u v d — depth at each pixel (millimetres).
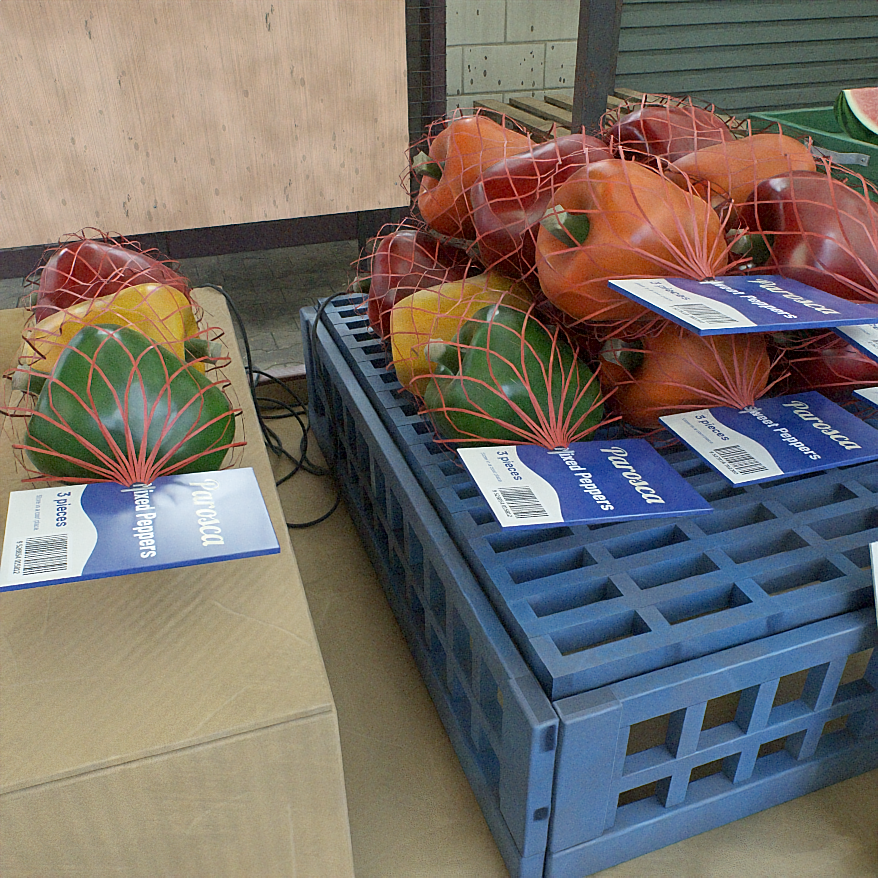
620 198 332
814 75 4270
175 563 267
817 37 4168
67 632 295
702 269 324
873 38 4298
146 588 315
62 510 287
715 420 367
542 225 346
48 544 269
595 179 343
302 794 283
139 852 273
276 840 291
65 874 267
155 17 2323
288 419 664
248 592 312
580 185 351
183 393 334
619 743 304
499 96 3752
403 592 452
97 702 268
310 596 485
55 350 379
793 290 323
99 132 2421
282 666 280
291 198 2694
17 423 424
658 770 321
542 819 311
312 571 504
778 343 380
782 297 312
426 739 398
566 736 286
